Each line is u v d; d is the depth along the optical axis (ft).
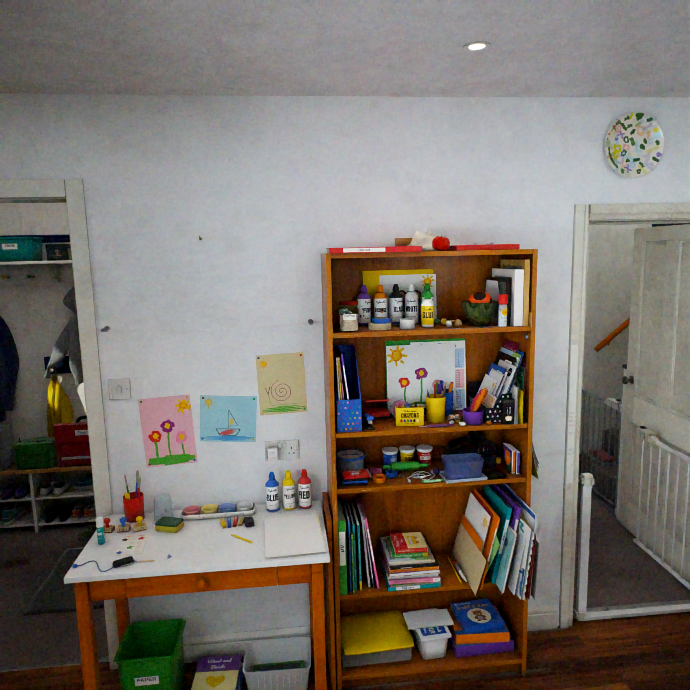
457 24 5.201
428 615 8.282
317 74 6.544
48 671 8.265
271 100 7.379
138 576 6.436
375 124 7.564
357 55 5.948
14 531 12.551
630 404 11.663
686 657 8.261
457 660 7.935
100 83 6.714
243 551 6.818
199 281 7.622
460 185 7.805
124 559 6.603
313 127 7.485
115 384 7.677
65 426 12.148
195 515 7.645
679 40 5.754
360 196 7.683
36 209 12.457
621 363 14.482
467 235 7.919
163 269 7.549
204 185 7.447
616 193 8.059
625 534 11.812
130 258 7.484
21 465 12.184
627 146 7.958
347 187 7.647
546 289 8.159
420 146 7.670
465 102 7.647
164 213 7.445
